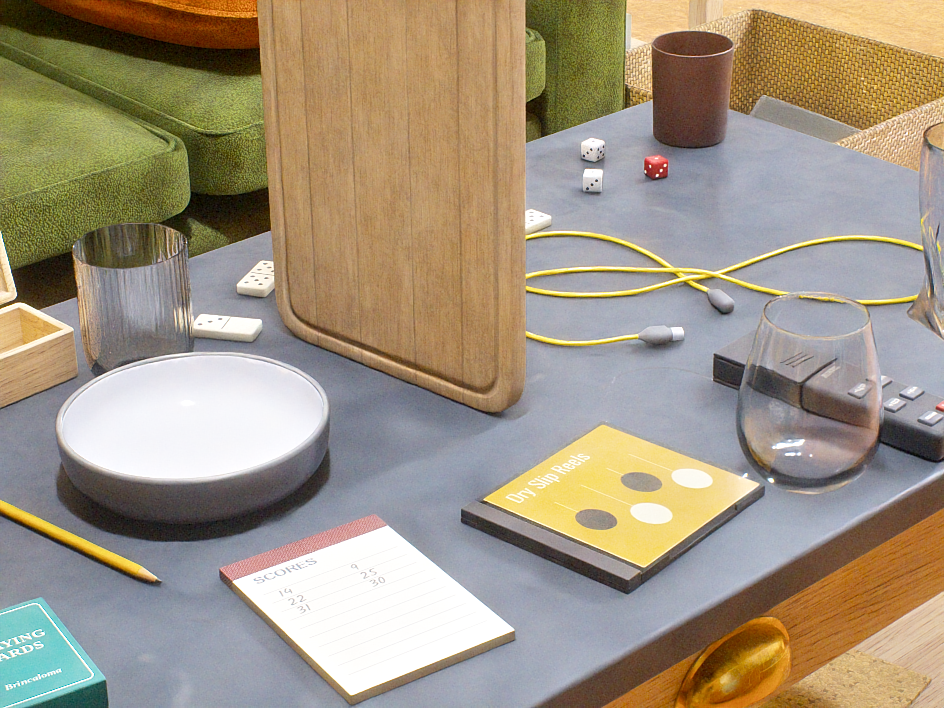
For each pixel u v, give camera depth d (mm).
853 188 1698
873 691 1616
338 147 1360
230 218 2086
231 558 1204
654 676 1142
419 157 1312
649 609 1151
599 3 2307
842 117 2702
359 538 1209
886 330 1461
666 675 1214
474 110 1266
